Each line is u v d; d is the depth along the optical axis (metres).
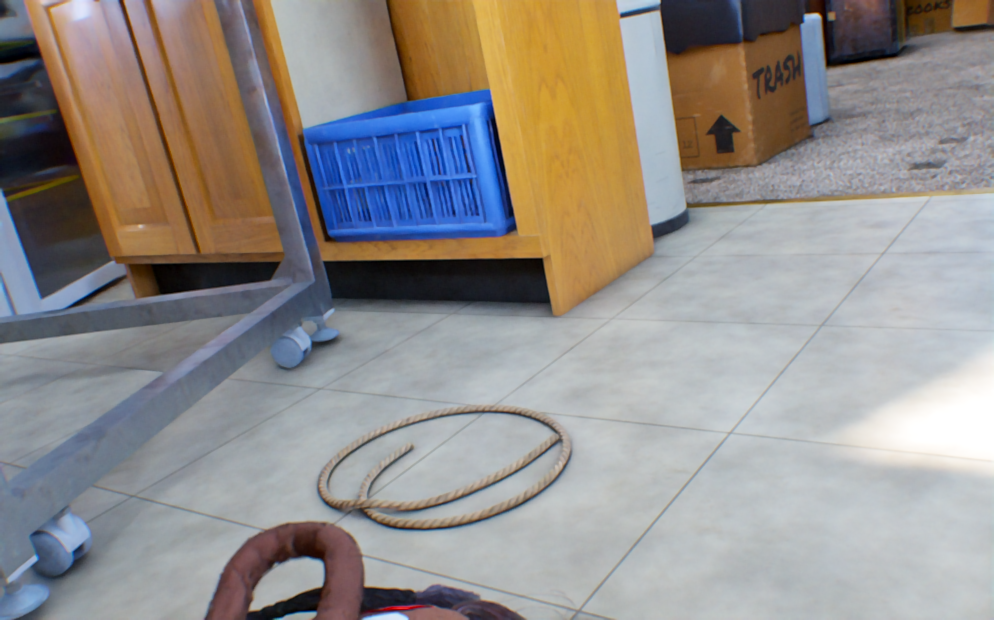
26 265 1.990
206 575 0.853
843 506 0.760
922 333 1.066
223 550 0.892
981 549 0.672
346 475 1.000
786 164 2.165
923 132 2.214
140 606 0.823
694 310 1.297
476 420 1.075
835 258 1.400
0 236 1.937
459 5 1.656
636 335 1.245
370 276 1.683
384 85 1.733
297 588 0.801
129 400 1.033
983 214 1.470
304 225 1.418
